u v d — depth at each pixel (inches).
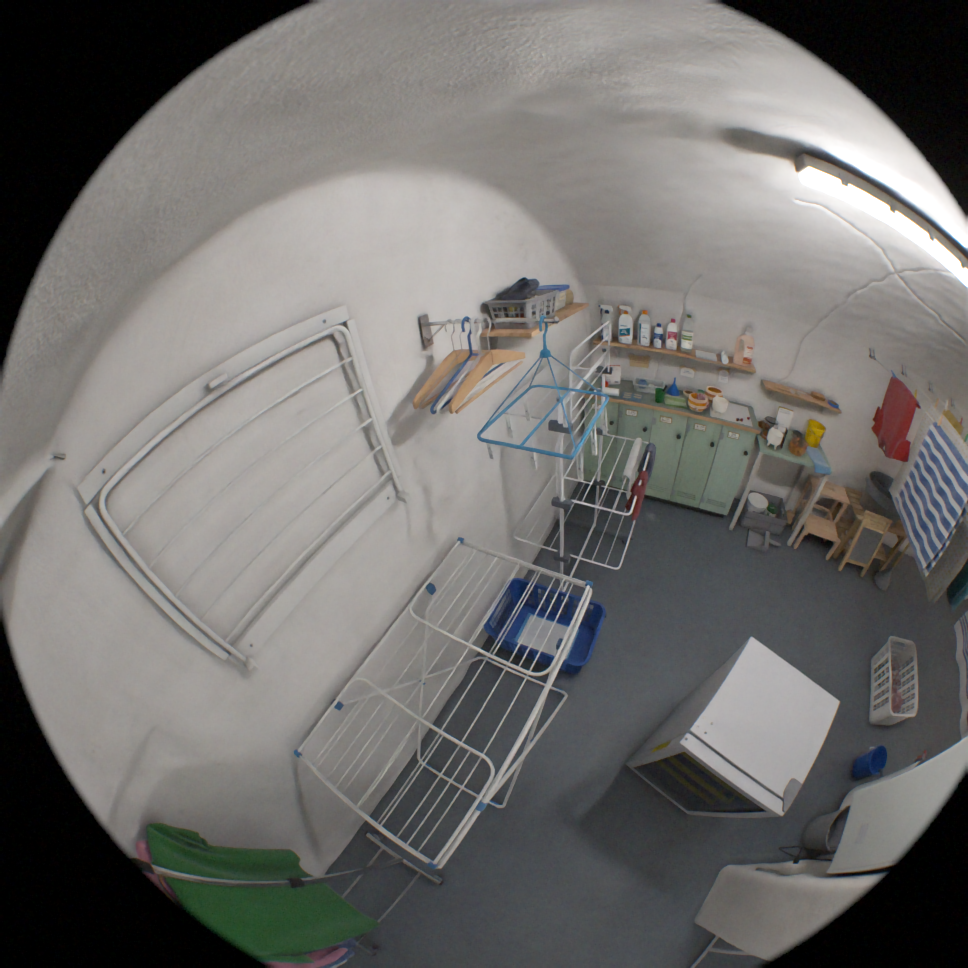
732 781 21.08
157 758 9.24
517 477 68.92
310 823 27.09
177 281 10.41
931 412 26.83
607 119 13.74
